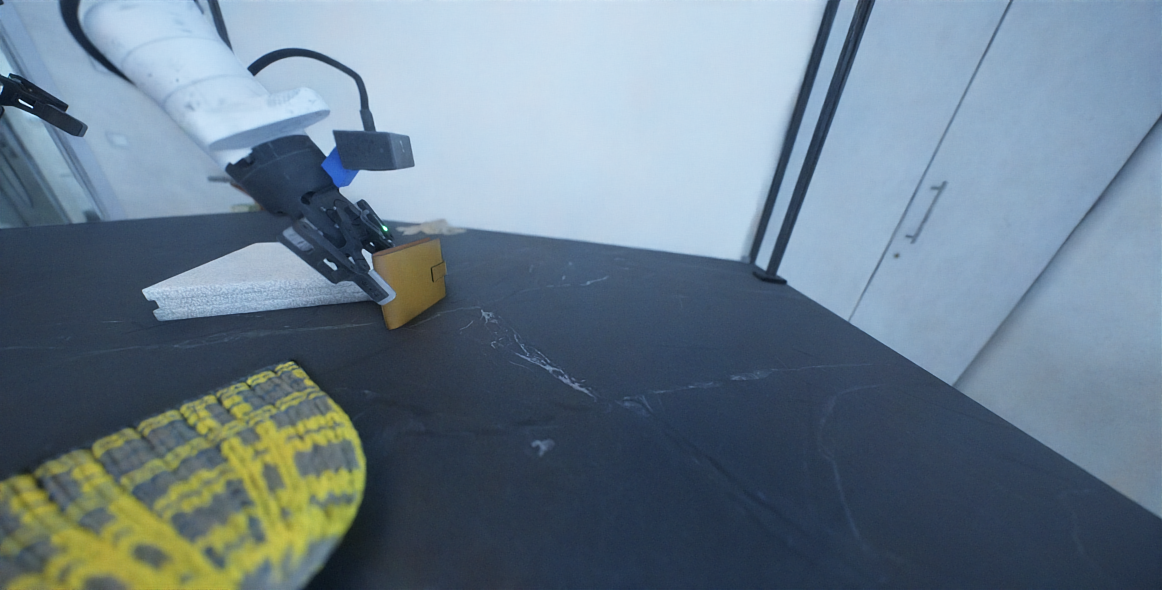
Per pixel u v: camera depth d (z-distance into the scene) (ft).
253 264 1.230
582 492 0.554
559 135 2.677
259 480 0.403
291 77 2.911
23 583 0.283
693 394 0.859
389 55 2.656
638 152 2.610
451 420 0.691
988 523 0.538
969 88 2.383
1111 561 0.483
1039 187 2.568
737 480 0.600
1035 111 2.360
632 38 2.272
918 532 0.516
